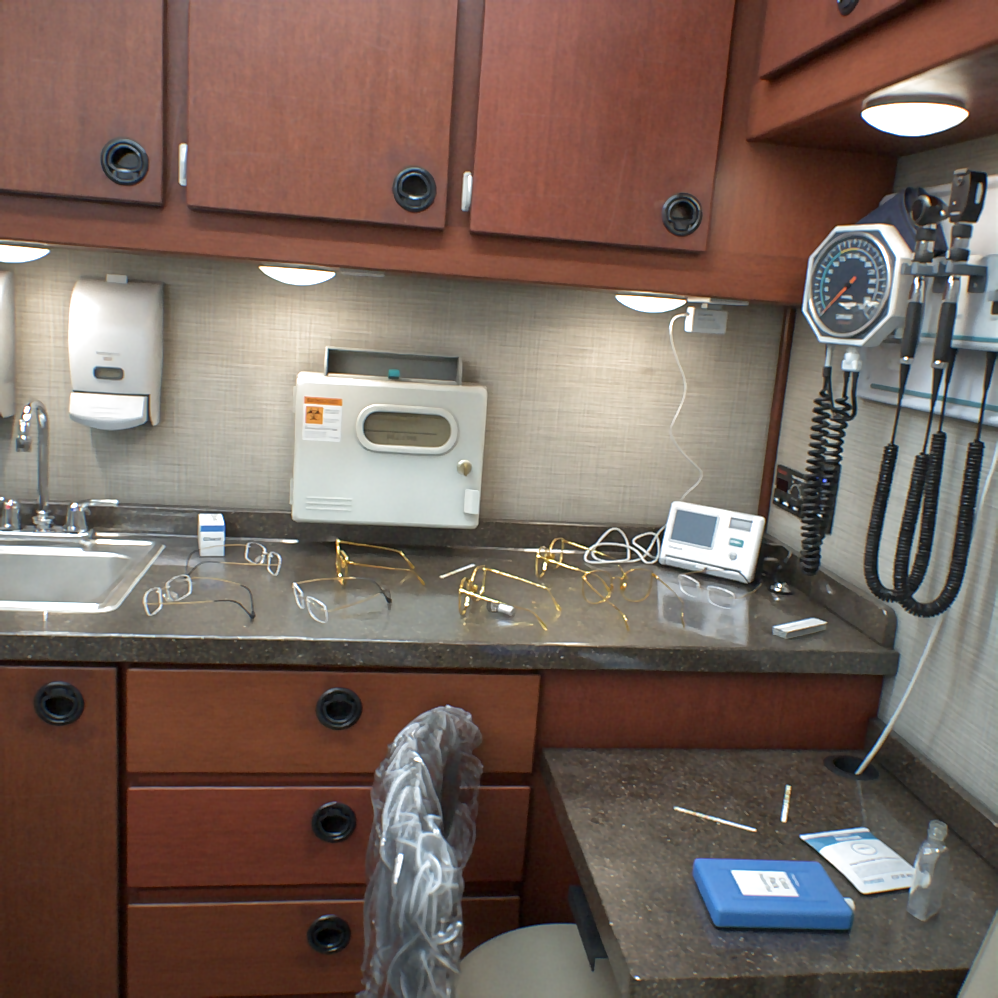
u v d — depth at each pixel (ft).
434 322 5.855
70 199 4.480
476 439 5.637
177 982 4.631
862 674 4.778
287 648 4.324
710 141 4.778
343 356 5.772
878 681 4.913
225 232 4.607
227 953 4.637
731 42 4.758
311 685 4.413
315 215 4.586
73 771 4.338
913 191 4.523
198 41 4.357
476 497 5.653
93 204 4.498
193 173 4.470
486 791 4.653
